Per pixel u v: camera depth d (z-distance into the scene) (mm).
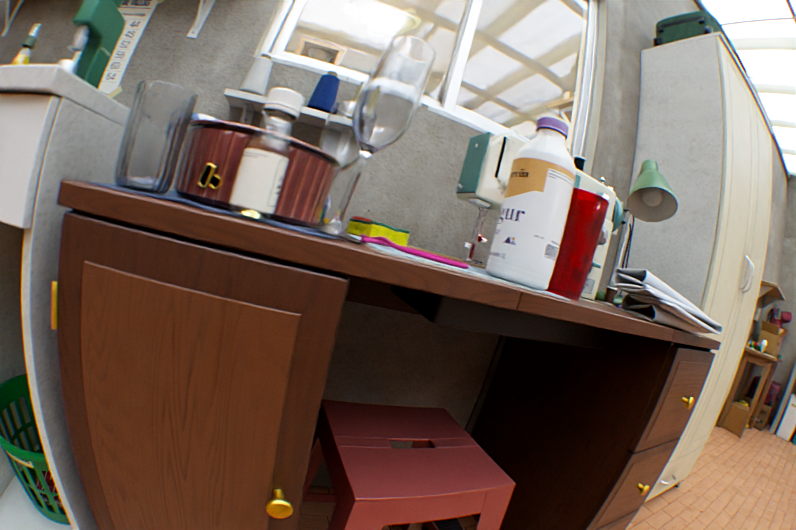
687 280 838
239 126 291
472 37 885
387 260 292
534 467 733
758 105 847
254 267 260
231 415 270
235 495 282
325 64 807
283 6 704
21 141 165
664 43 946
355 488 405
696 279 807
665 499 1031
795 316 2086
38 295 222
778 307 2345
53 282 195
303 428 295
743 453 1442
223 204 308
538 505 674
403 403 960
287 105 270
